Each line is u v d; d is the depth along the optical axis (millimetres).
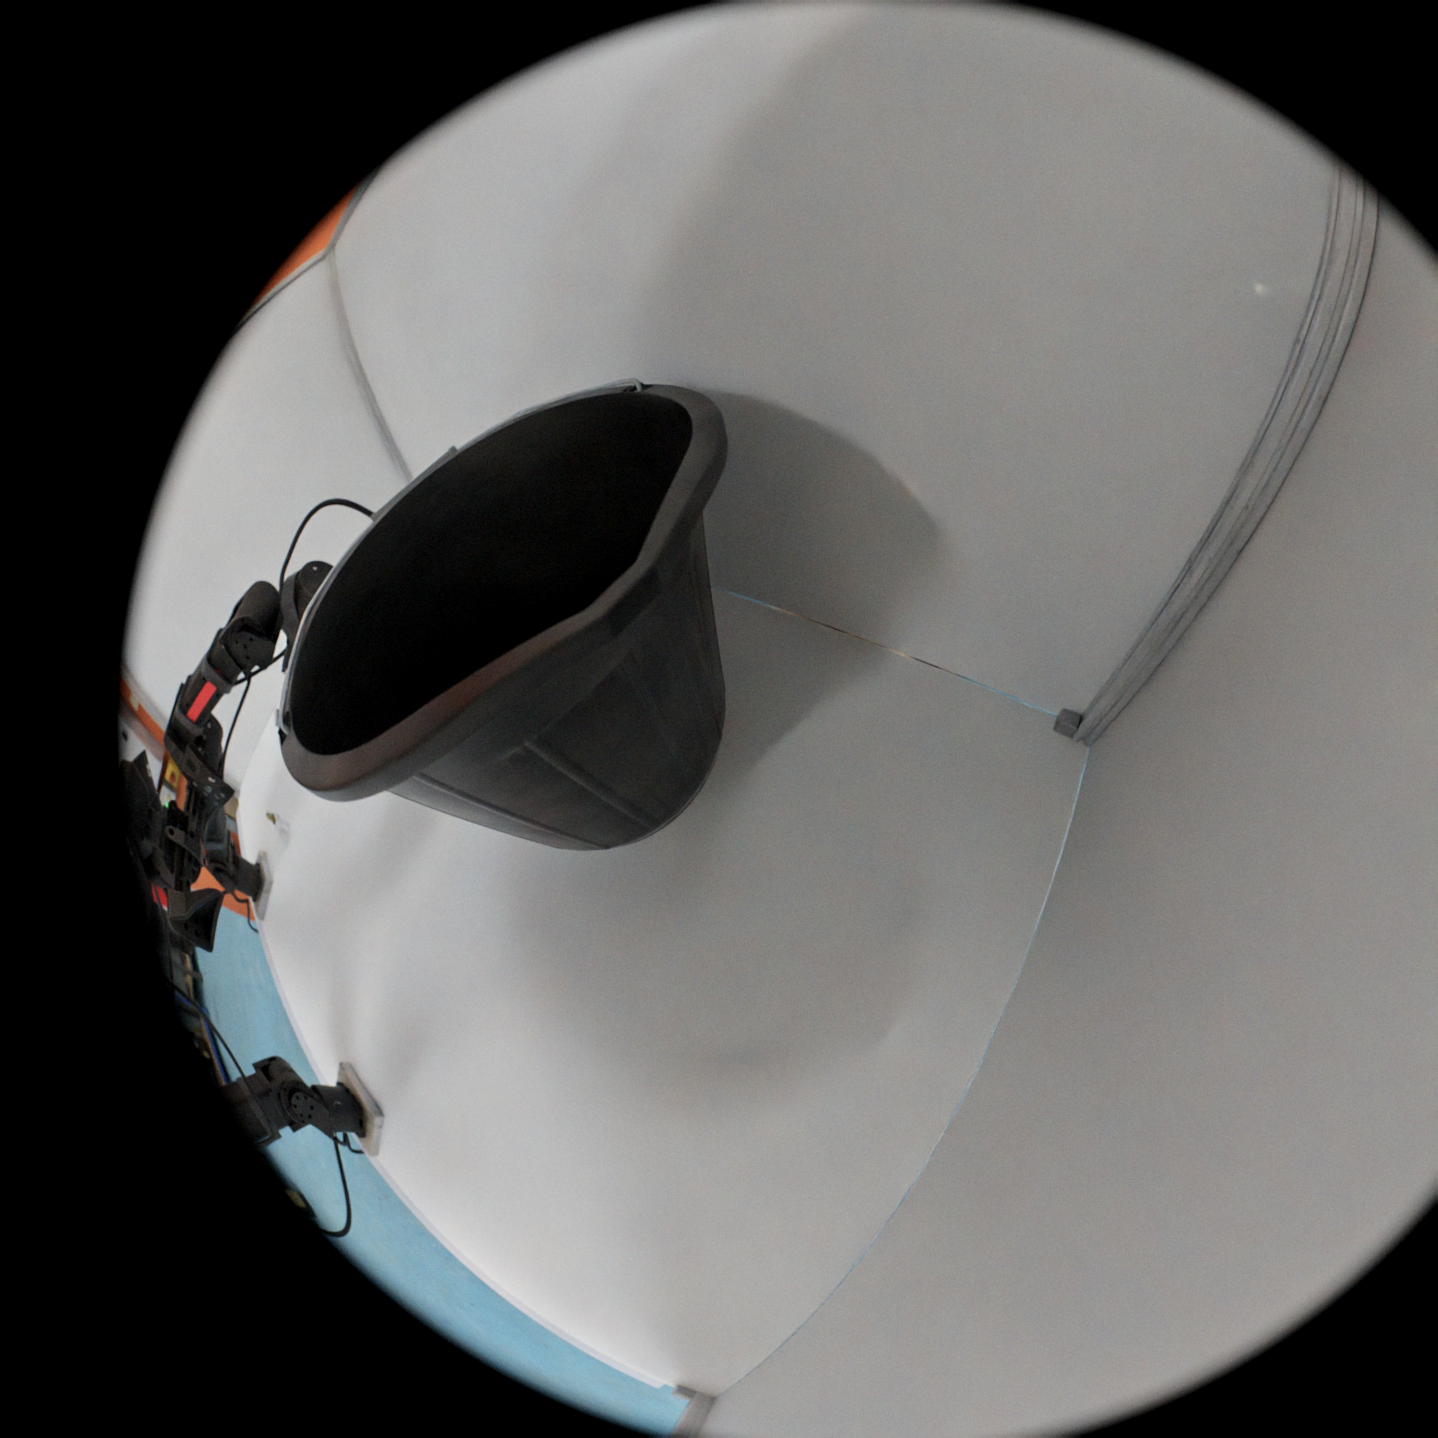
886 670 447
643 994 295
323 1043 173
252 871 217
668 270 192
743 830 367
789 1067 275
